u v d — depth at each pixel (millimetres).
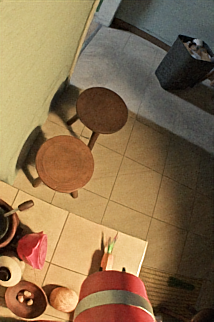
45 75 839
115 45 1870
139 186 1492
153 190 1520
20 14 344
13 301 438
